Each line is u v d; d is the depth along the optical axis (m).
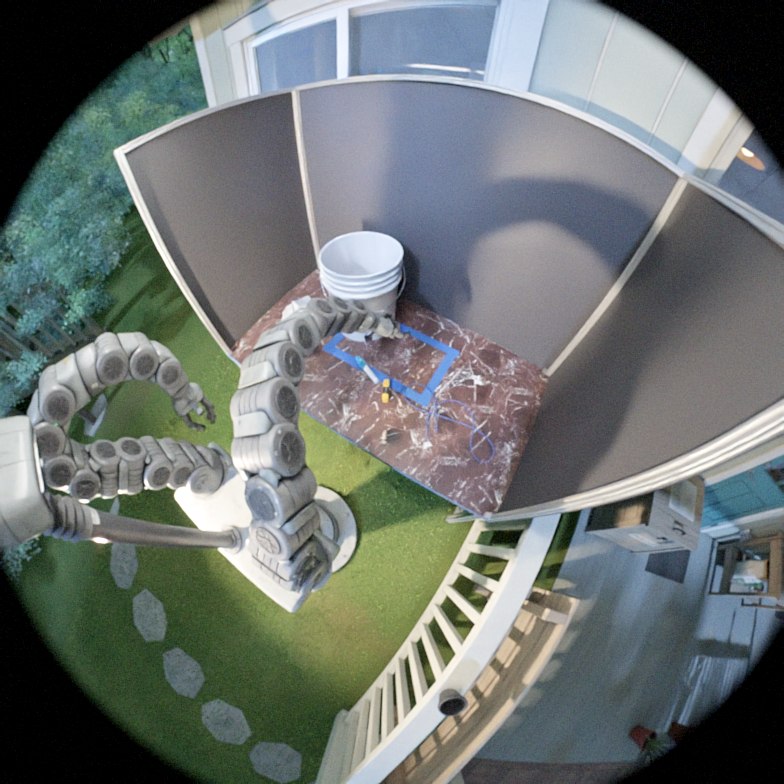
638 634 1.028
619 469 0.359
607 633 1.090
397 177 0.765
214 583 1.178
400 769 0.370
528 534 0.713
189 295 0.754
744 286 0.141
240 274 0.944
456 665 0.519
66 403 0.203
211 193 0.597
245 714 0.699
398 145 0.652
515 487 0.836
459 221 0.812
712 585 1.069
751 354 0.131
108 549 1.043
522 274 0.852
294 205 0.967
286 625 1.133
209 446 0.761
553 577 1.341
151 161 0.322
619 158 0.359
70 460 0.222
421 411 1.023
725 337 0.183
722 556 1.195
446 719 0.567
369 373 1.060
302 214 1.043
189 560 1.212
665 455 0.258
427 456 0.947
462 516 1.132
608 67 0.189
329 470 1.602
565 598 0.658
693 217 0.261
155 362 0.389
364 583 1.312
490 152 0.554
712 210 0.193
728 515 1.026
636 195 0.409
